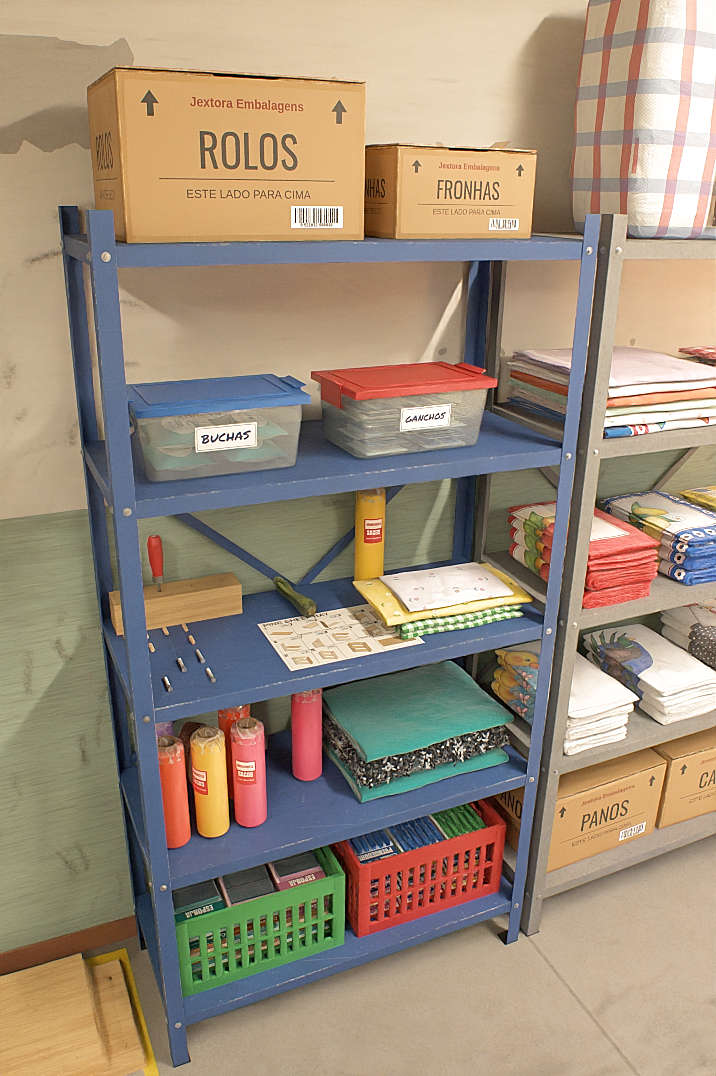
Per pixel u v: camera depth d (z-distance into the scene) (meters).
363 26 1.685
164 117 1.262
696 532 2.064
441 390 1.632
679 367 1.888
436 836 2.153
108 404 1.328
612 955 2.202
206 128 1.292
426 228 1.535
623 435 1.815
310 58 1.666
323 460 1.630
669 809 2.418
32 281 1.602
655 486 2.429
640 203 1.706
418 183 1.498
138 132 1.255
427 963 2.175
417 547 2.183
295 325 1.847
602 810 2.279
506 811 2.368
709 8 1.604
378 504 1.956
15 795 1.958
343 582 2.071
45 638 1.858
